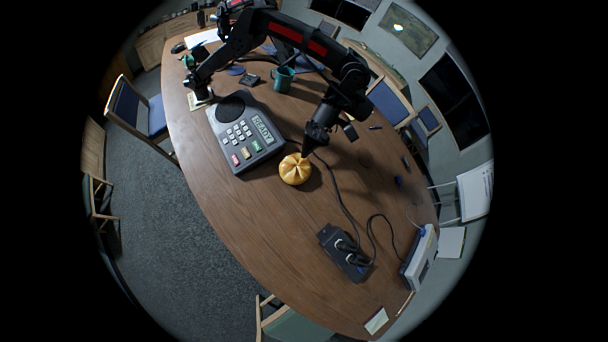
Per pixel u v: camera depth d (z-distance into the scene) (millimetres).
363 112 261
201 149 381
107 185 621
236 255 303
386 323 239
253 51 646
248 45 196
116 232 521
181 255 744
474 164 738
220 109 405
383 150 570
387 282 340
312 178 431
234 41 189
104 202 538
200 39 645
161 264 641
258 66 588
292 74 492
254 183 385
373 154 540
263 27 165
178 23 896
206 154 380
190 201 928
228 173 377
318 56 195
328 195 423
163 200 856
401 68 1314
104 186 589
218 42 646
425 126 1482
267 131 387
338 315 269
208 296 663
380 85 879
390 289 328
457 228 850
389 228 430
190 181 341
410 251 381
